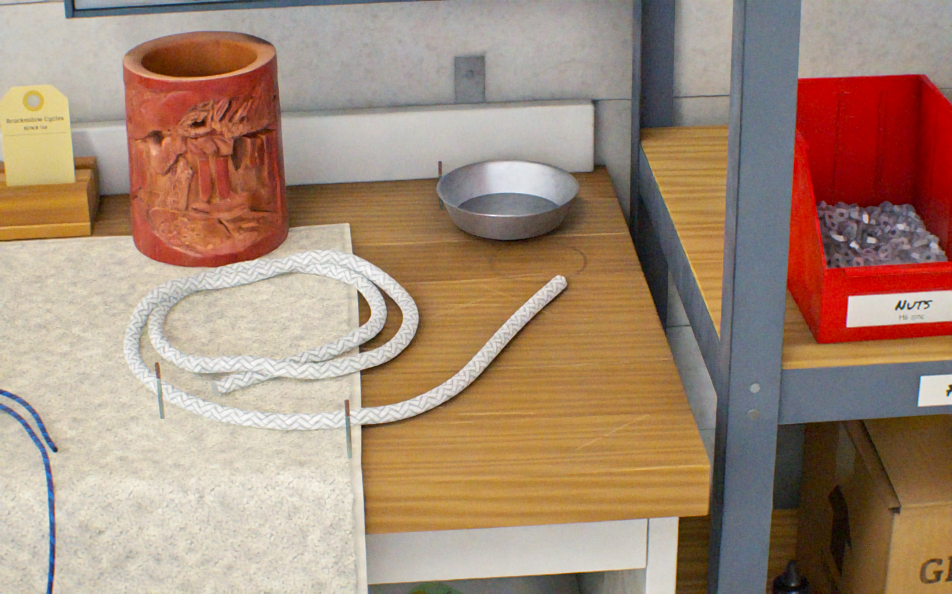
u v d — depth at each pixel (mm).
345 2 1411
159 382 1264
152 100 1428
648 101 1612
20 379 1327
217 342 1372
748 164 1185
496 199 1571
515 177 1582
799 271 1317
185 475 1211
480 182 1578
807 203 1284
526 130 1618
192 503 1201
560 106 1612
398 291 1423
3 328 1395
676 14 1604
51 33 1569
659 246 1672
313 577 1230
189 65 1511
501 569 1290
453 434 1264
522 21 1597
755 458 1279
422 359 1354
